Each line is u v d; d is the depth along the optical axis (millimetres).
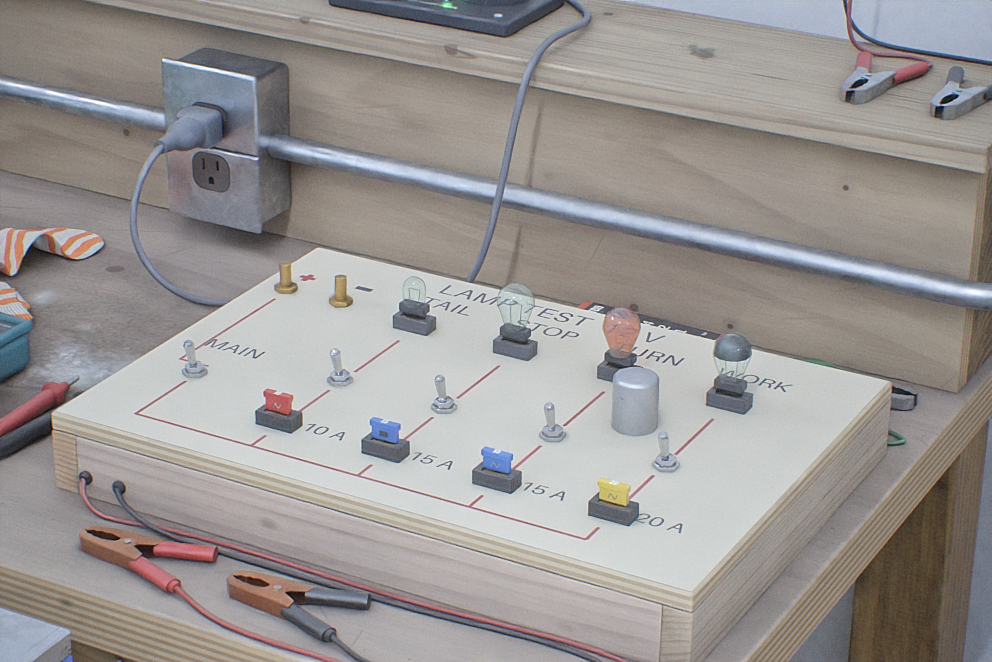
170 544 1432
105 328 1724
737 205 1676
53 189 1962
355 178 1826
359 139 1811
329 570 1426
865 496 1515
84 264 1826
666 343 1590
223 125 1804
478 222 1786
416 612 1385
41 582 1417
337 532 1413
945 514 1748
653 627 1326
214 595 1399
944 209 1601
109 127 1925
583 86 1674
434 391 1522
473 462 1437
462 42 1723
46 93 1905
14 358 1641
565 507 1389
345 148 1795
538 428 1478
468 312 1630
